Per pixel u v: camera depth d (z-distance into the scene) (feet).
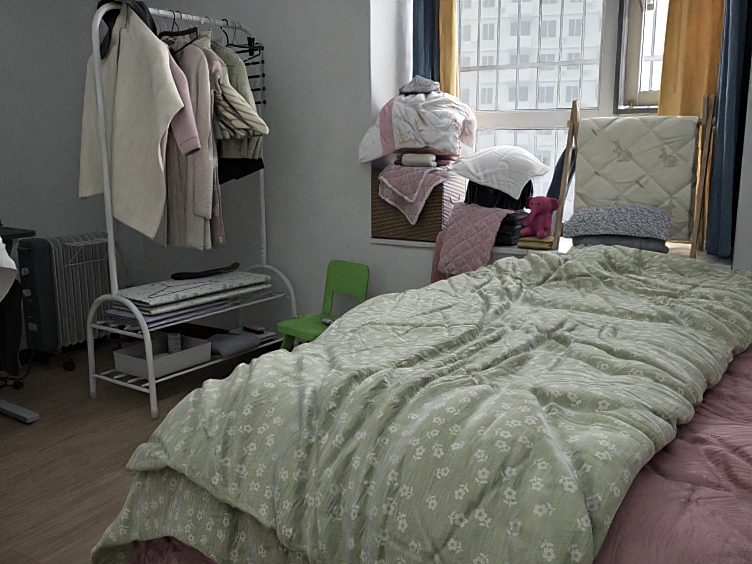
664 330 5.339
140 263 13.521
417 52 11.030
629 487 3.525
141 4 9.193
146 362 9.527
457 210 10.046
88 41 12.117
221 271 10.923
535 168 9.700
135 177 9.291
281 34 11.152
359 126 10.709
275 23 11.176
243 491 3.766
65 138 11.918
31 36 11.239
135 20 8.965
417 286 10.653
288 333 10.189
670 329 5.415
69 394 10.244
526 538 3.033
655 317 5.828
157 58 8.683
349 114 10.763
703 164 8.743
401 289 10.803
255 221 12.044
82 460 8.118
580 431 3.574
